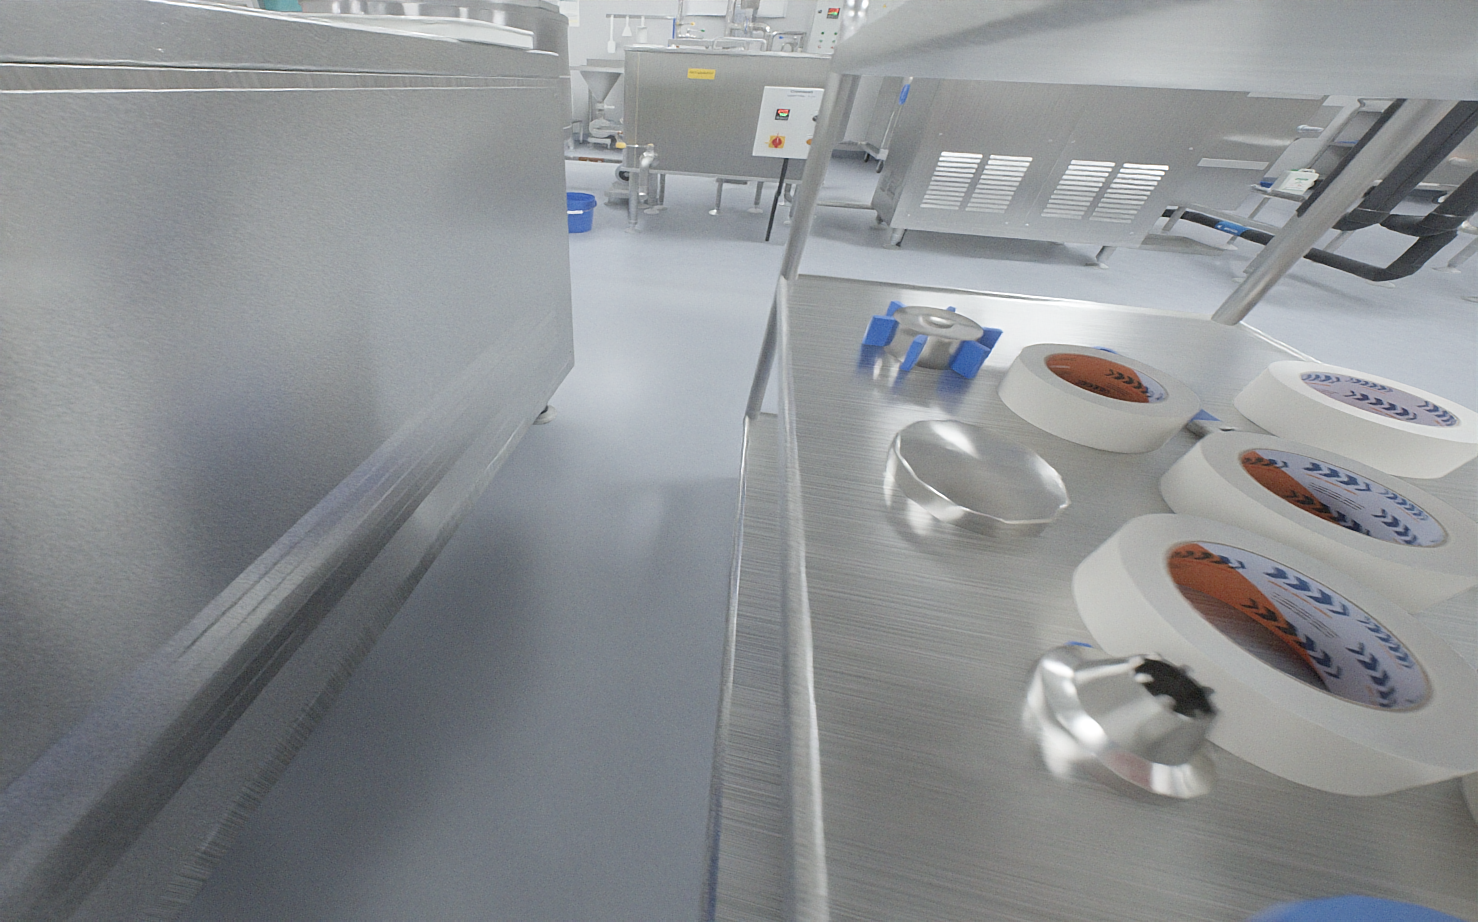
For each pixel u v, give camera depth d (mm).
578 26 4921
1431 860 178
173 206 260
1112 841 179
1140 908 164
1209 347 548
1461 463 357
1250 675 195
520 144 620
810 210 619
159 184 253
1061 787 192
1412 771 175
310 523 391
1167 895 167
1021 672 230
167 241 261
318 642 429
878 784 191
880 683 223
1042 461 337
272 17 294
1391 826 186
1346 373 424
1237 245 2610
